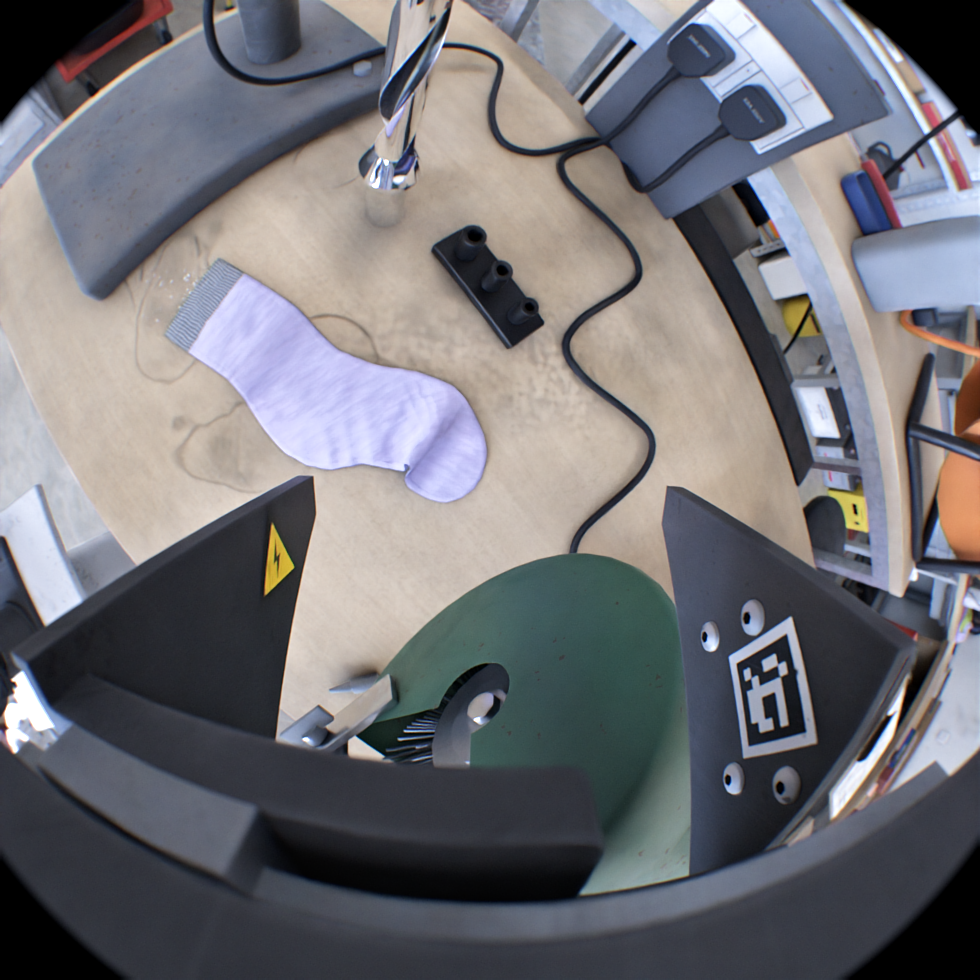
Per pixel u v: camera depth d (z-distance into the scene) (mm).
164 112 156
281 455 271
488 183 278
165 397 238
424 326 286
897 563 338
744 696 54
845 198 217
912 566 351
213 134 179
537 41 640
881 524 344
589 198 303
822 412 1439
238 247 235
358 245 261
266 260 244
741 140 193
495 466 317
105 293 196
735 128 171
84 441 218
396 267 272
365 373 276
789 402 464
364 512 294
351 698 312
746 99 144
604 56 371
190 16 502
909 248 161
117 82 139
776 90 131
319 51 182
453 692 261
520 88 266
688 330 351
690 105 199
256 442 265
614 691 124
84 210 155
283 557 79
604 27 980
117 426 227
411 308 281
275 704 71
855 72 76
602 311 323
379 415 282
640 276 321
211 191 203
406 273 275
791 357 1472
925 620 1605
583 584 185
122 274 197
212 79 161
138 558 246
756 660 53
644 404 347
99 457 225
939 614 1131
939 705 1139
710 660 67
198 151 179
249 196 228
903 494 299
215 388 249
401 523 303
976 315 697
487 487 318
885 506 325
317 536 287
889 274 195
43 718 219
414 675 209
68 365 203
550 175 290
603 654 142
